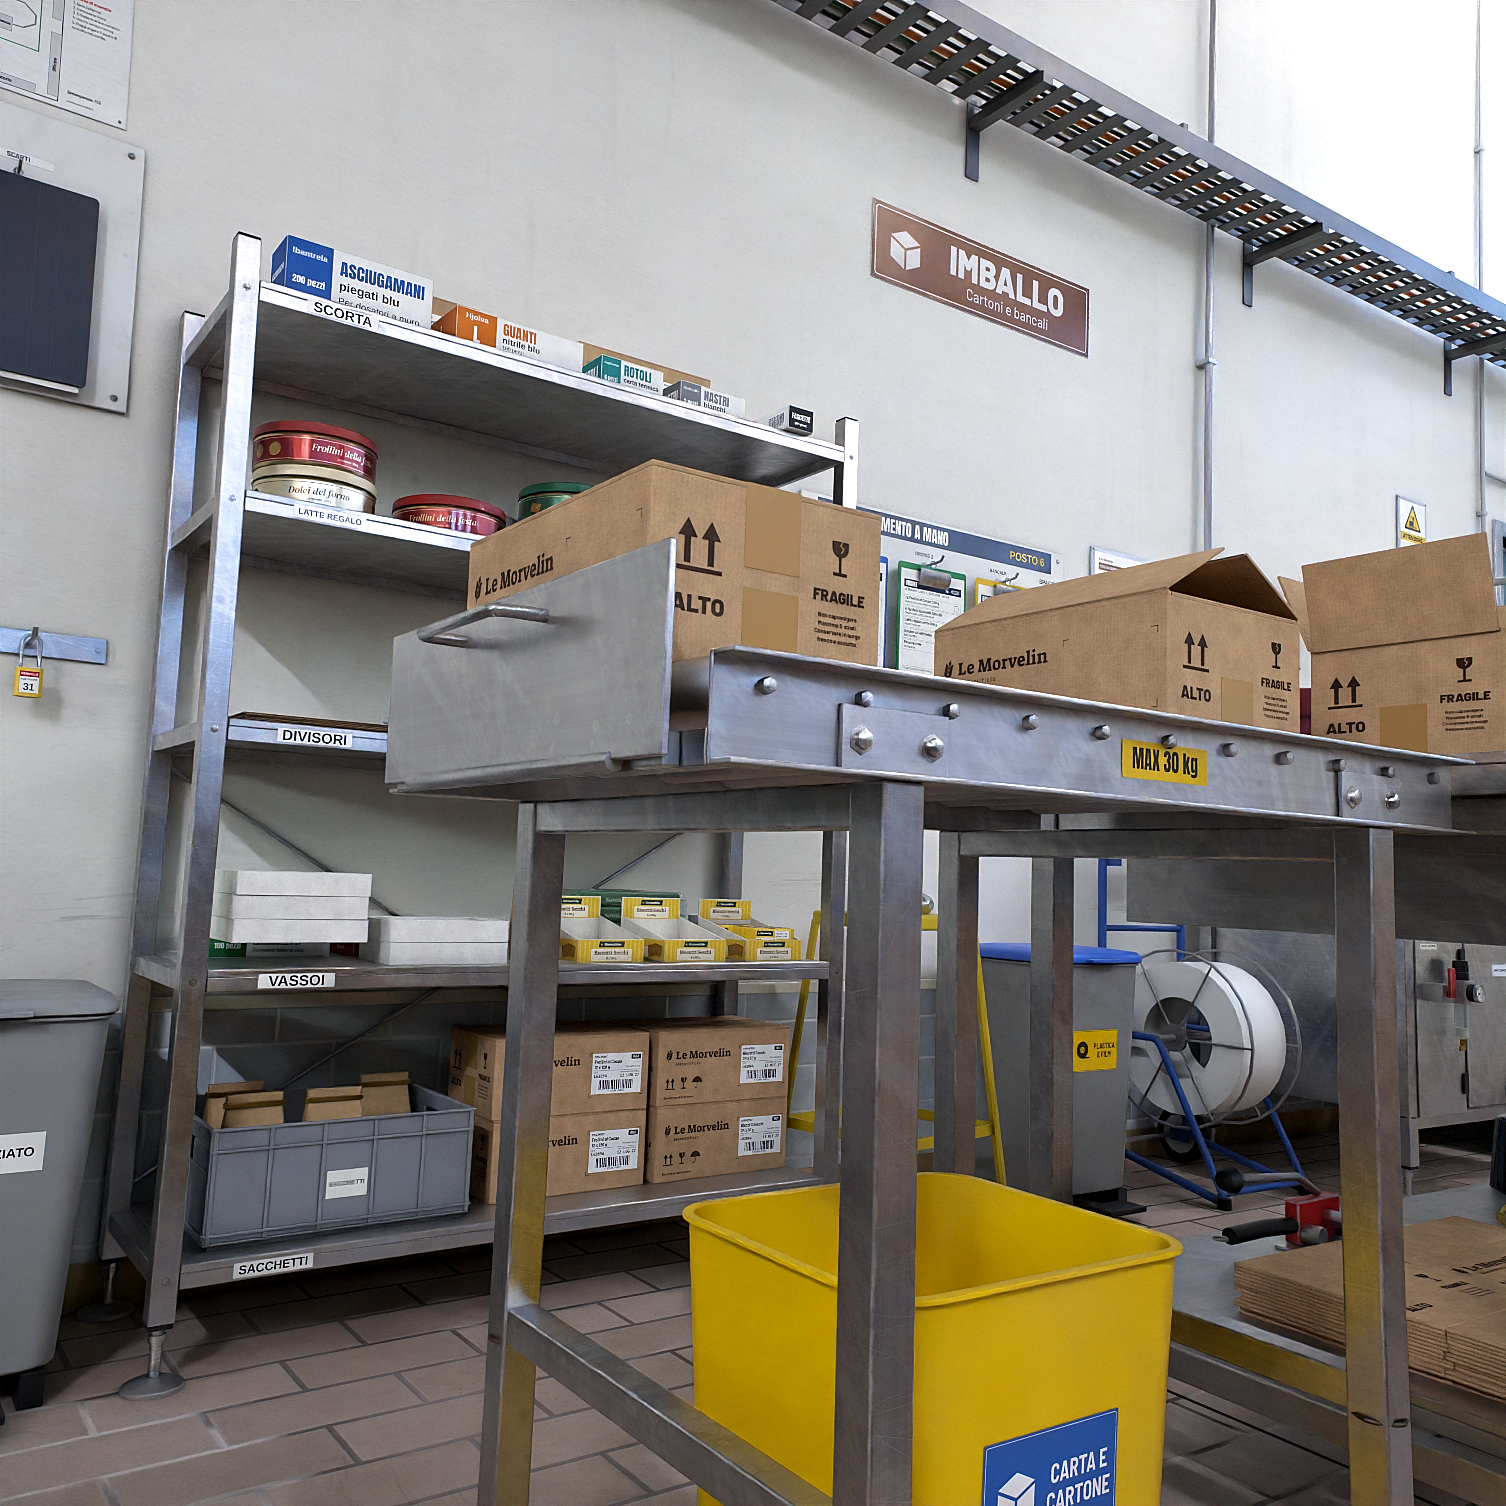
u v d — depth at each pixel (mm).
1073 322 3638
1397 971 3238
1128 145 3549
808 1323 1007
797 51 3123
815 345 3098
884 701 826
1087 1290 1042
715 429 2495
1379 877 1116
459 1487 1538
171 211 2281
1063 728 921
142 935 2133
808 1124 2707
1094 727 940
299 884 1963
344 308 2032
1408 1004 3220
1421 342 4722
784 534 915
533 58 2710
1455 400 4837
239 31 2370
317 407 2402
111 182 2218
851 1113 803
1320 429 4319
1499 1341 1300
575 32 2772
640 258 2829
